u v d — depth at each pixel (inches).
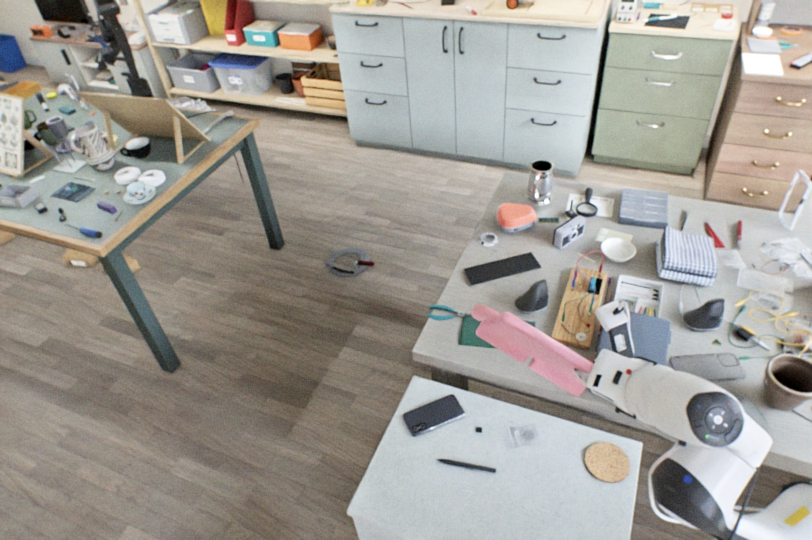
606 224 73.56
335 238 123.95
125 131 105.20
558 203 77.70
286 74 169.64
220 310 110.17
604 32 121.37
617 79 121.86
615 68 120.58
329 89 168.42
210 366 99.92
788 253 66.94
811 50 105.57
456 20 119.40
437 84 130.65
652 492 33.08
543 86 121.09
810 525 31.48
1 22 211.19
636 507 75.90
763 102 103.41
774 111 103.64
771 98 102.48
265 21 158.10
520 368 57.73
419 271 113.90
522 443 53.72
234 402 93.81
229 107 176.86
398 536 50.04
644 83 120.21
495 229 74.62
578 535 47.13
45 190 91.85
